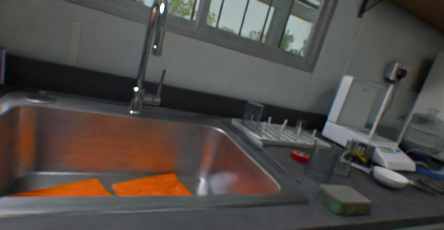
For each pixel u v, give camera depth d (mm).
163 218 355
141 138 766
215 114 1033
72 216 314
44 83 760
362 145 935
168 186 770
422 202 695
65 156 691
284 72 1136
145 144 776
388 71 1400
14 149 611
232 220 392
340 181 683
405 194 722
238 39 1015
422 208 652
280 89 1158
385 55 1369
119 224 322
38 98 655
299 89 1203
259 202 458
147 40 724
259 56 1058
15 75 726
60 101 700
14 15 702
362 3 1189
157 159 806
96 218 321
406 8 1278
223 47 982
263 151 756
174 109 957
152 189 731
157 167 813
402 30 1359
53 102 669
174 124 799
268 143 829
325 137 1202
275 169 643
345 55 1252
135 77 885
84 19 771
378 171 789
